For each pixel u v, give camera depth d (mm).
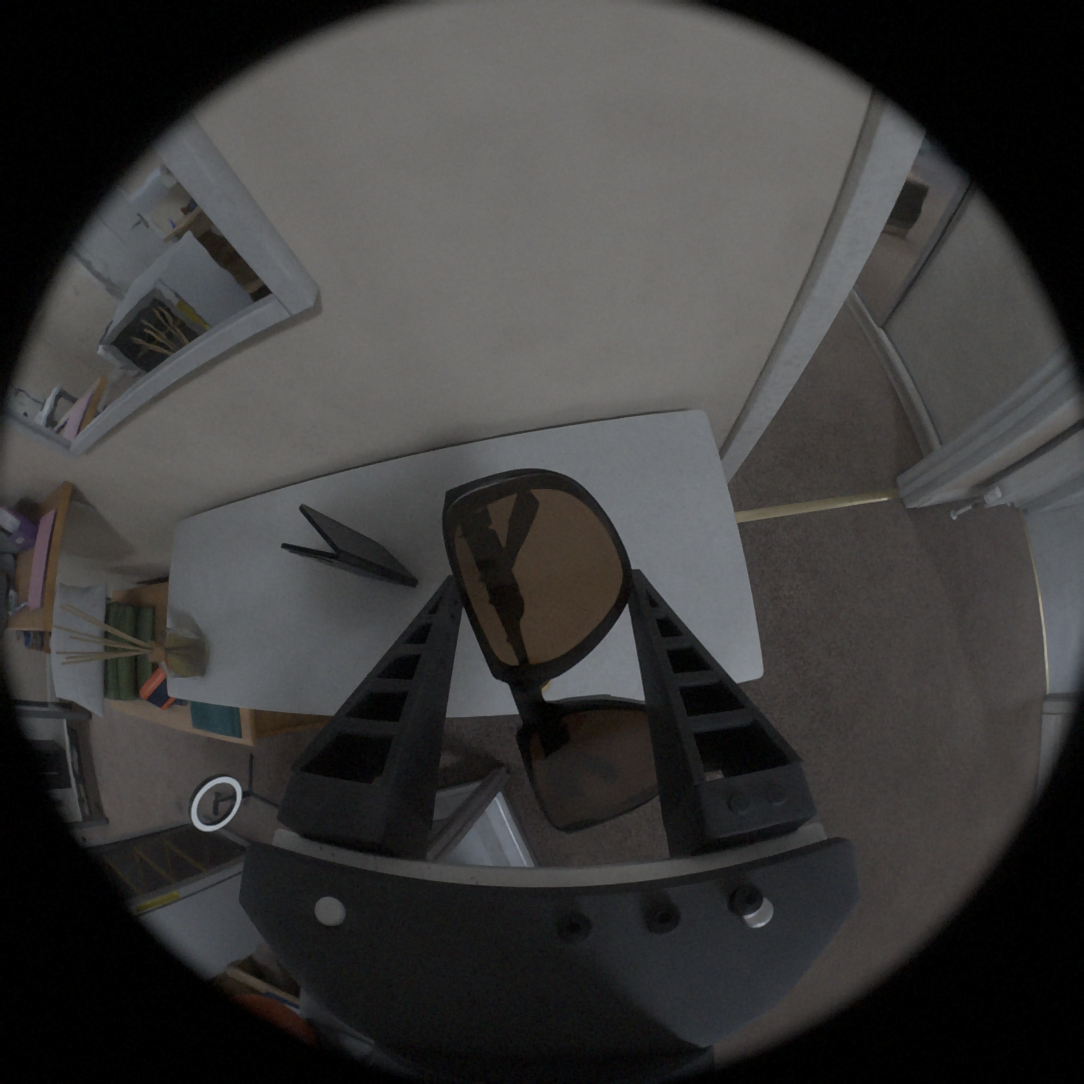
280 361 313
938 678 942
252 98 88
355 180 171
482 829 870
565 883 59
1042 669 798
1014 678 841
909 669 979
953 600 997
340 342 312
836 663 1040
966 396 869
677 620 111
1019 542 969
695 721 79
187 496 514
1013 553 967
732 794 62
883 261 1024
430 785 89
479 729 1150
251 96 87
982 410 806
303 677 438
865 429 1215
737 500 1222
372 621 445
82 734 1376
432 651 104
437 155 168
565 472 459
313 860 51
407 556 459
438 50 99
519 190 202
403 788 72
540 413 479
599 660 401
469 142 163
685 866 59
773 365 387
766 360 396
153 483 447
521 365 388
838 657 1043
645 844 985
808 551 1145
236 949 684
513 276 277
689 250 257
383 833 59
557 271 277
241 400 347
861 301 1271
